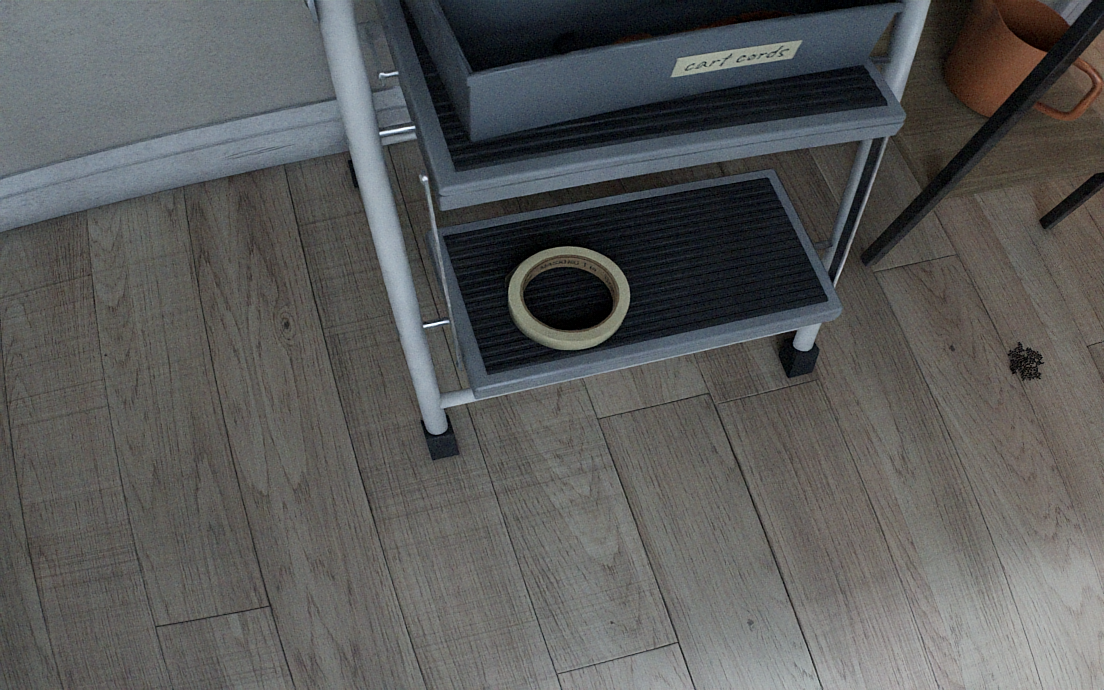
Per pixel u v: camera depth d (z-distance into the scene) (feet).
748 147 1.939
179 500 2.967
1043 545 3.105
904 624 2.966
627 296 2.438
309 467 3.049
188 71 2.809
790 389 3.279
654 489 3.105
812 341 3.134
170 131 3.110
